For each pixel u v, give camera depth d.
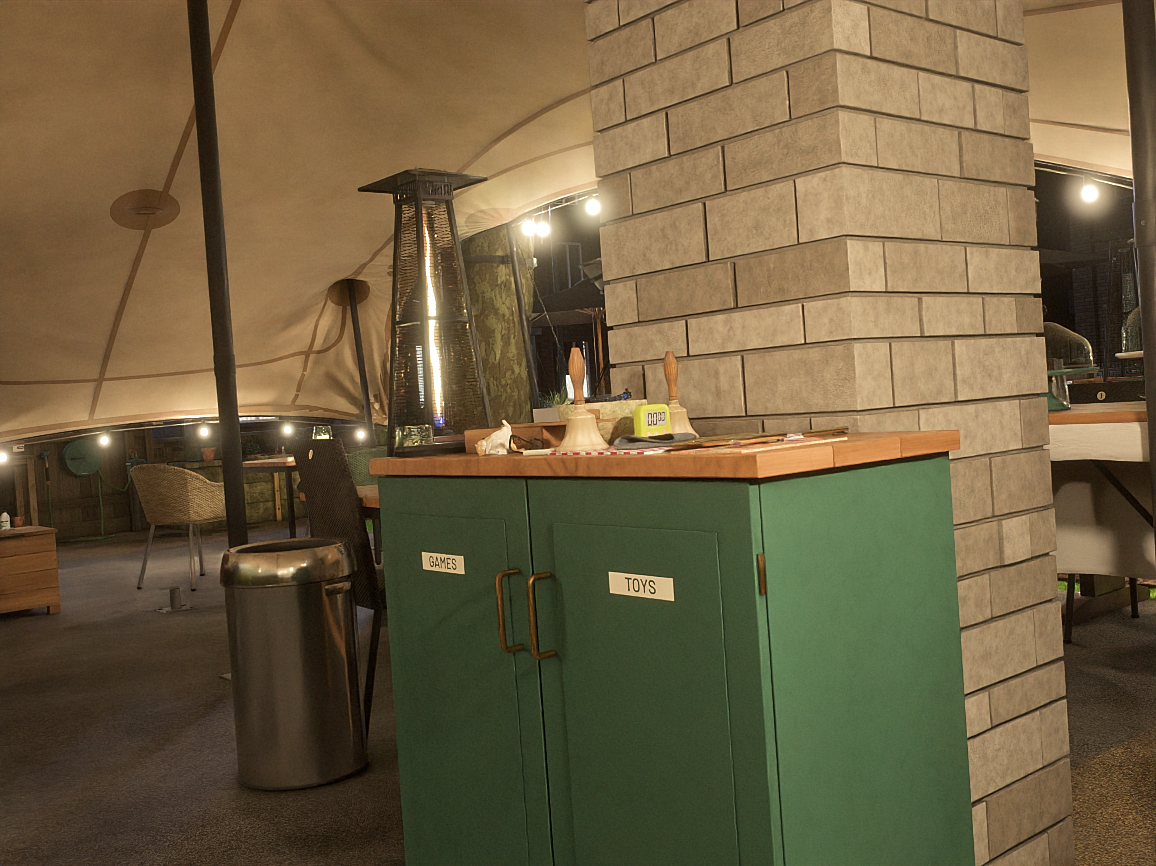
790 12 1.888
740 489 1.429
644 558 1.570
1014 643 2.101
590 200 6.789
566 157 6.324
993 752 2.045
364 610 5.829
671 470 1.515
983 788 2.022
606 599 1.638
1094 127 4.620
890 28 1.909
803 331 1.901
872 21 1.878
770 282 1.948
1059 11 3.776
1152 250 1.986
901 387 1.899
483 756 1.909
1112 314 10.500
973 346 2.037
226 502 4.458
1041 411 2.186
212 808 2.958
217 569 7.939
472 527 1.889
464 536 1.909
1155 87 1.979
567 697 1.723
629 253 2.210
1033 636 2.144
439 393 5.608
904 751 1.604
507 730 1.850
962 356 2.014
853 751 1.532
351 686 3.160
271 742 3.055
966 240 2.041
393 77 5.552
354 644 3.191
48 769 3.411
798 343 1.908
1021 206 2.161
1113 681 3.554
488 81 5.519
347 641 3.154
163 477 6.971
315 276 7.735
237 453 4.459
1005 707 2.072
